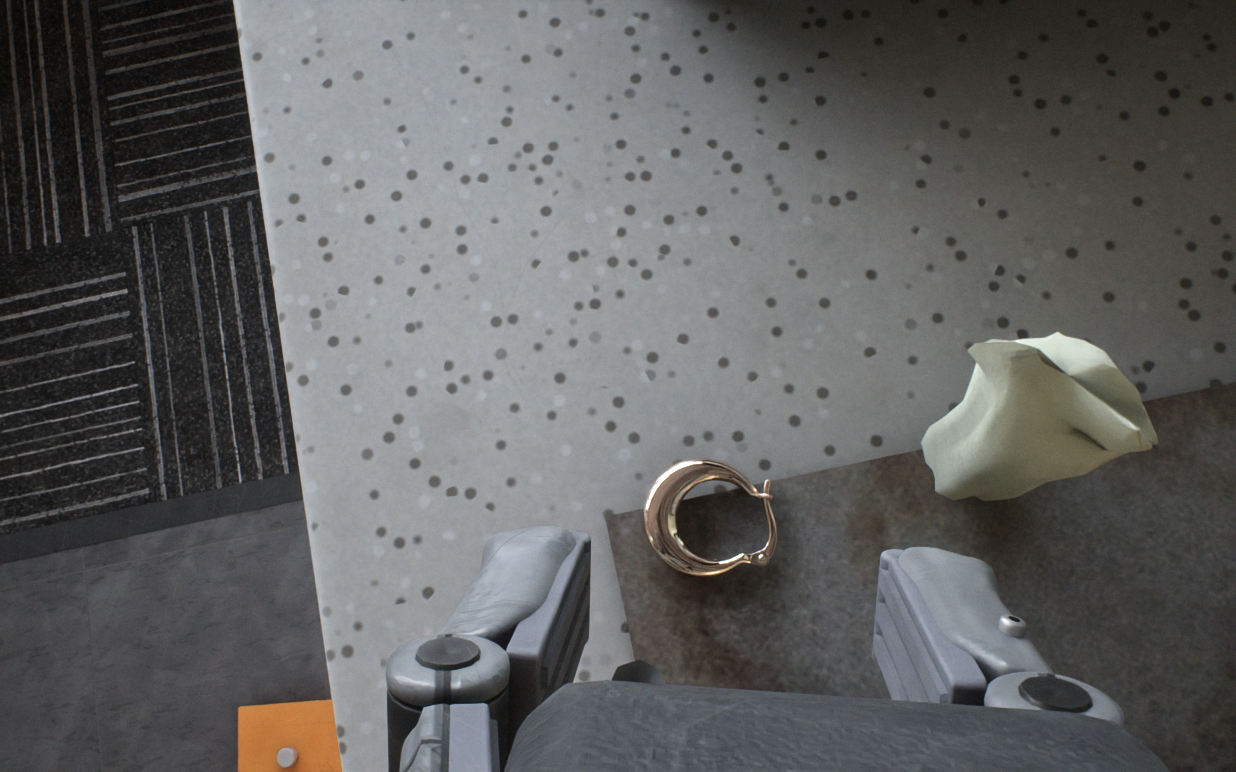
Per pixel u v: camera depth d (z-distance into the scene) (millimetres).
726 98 192
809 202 187
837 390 179
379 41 199
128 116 1229
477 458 180
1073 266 181
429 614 175
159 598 1096
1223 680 161
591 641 172
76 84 1243
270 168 195
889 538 169
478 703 99
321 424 183
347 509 180
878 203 186
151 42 1250
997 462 135
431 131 195
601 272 186
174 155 1214
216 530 1108
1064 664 163
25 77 1250
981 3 193
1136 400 120
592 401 181
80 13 1265
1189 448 169
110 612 1096
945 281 182
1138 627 164
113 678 1080
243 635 1082
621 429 180
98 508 1125
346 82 198
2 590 1108
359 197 192
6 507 1132
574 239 188
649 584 170
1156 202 183
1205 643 162
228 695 1069
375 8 201
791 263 184
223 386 1147
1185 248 181
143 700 1073
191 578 1098
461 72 197
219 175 1205
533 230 189
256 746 1043
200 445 1134
